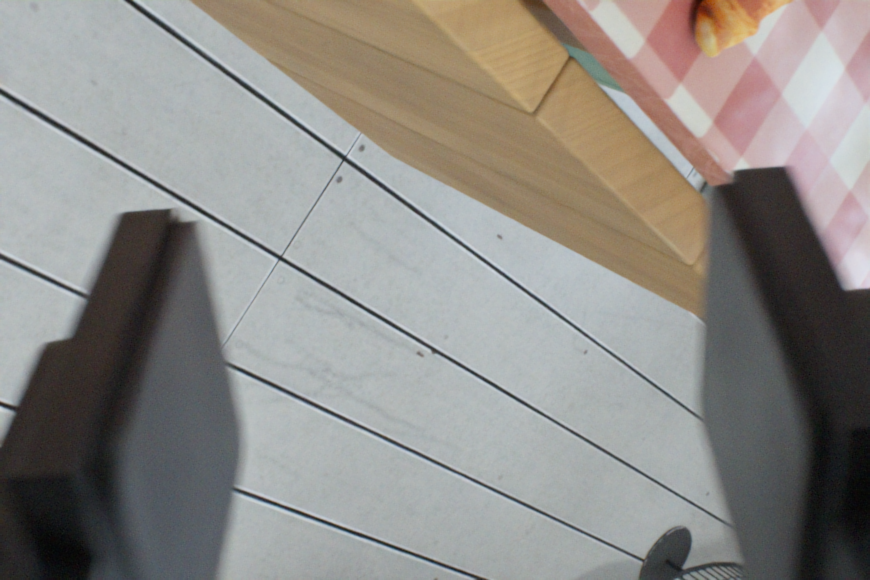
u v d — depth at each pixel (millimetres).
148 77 1216
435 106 660
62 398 94
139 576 94
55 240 1221
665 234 626
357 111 895
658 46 504
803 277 99
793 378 91
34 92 1146
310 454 1579
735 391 111
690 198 628
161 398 102
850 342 92
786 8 551
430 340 1642
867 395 87
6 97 1131
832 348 91
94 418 91
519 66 510
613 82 1481
